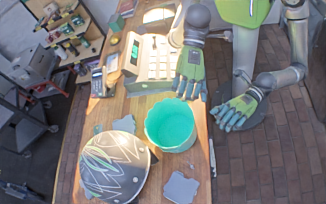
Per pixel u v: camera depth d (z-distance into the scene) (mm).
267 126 1506
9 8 1700
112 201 498
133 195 488
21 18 1929
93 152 516
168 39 777
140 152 538
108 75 1040
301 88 1544
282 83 579
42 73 2148
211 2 1900
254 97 538
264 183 1295
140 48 924
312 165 1203
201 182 622
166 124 776
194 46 460
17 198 1950
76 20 1753
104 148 513
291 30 617
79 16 1726
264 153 1408
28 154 2190
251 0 645
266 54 1862
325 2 900
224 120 519
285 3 557
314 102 1363
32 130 2175
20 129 2285
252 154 1440
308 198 1095
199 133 715
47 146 2207
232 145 1537
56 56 2381
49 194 1842
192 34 450
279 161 1330
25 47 2484
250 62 1069
